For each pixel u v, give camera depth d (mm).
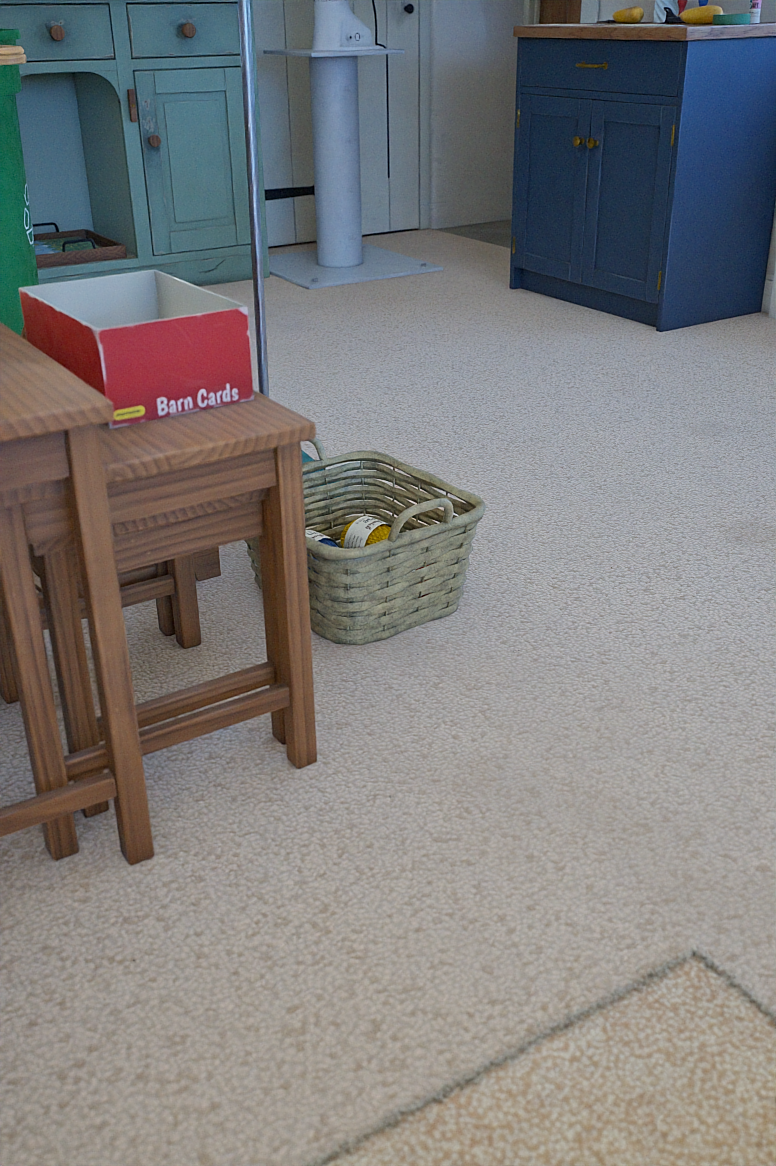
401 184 4633
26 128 3801
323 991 1101
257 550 1784
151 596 1628
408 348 3137
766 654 1652
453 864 1259
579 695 1561
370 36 3810
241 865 1262
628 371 2913
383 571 1640
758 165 3208
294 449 1243
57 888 1235
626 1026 1050
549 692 1568
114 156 3691
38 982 1117
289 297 3699
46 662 1175
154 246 3712
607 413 2621
